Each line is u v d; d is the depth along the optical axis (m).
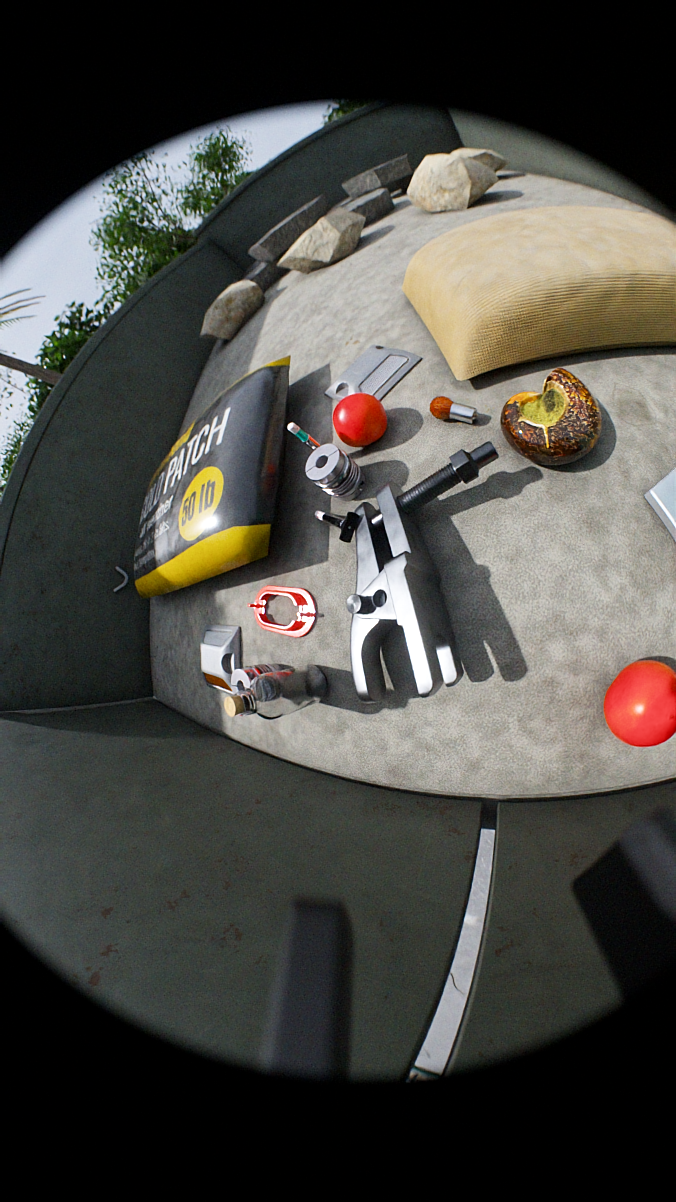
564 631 0.148
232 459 0.235
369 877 0.097
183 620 0.410
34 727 0.183
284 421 0.262
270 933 0.055
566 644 0.146
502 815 0.131
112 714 0.335
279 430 0.249
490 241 0.090
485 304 0.119
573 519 0.149
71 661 0.333
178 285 0.471
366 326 0.272
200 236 0.460
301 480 0.285
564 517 0.152
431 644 0.144
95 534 0.410
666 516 0.103
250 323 0.538
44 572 0.297
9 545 0.223
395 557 0.160
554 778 0.133
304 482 0.282
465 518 0.191
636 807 0.081
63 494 0.330
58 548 0.327
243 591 0.317
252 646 0.299
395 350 0.220
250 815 0.154
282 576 0.282
